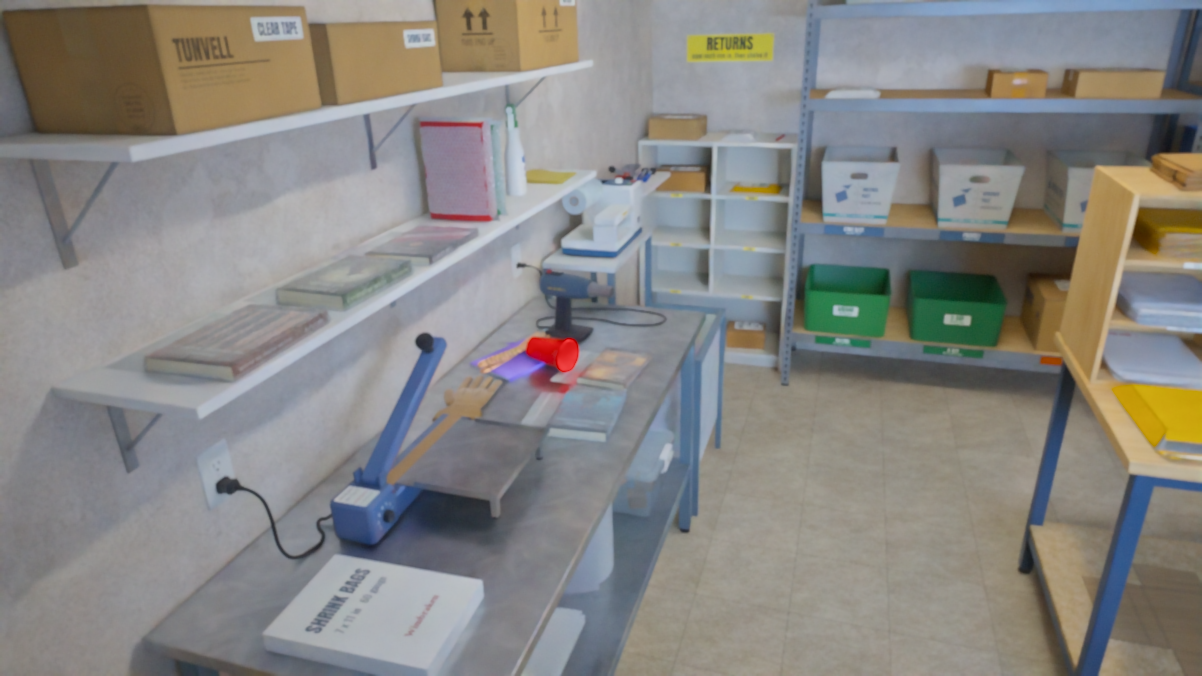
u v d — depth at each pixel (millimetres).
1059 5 2997
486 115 2291
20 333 1041
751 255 4252
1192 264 1833
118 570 1223
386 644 1186
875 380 3977
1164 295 1989
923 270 3979
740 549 2755
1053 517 2875
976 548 2723
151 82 938
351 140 1688
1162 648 2024
